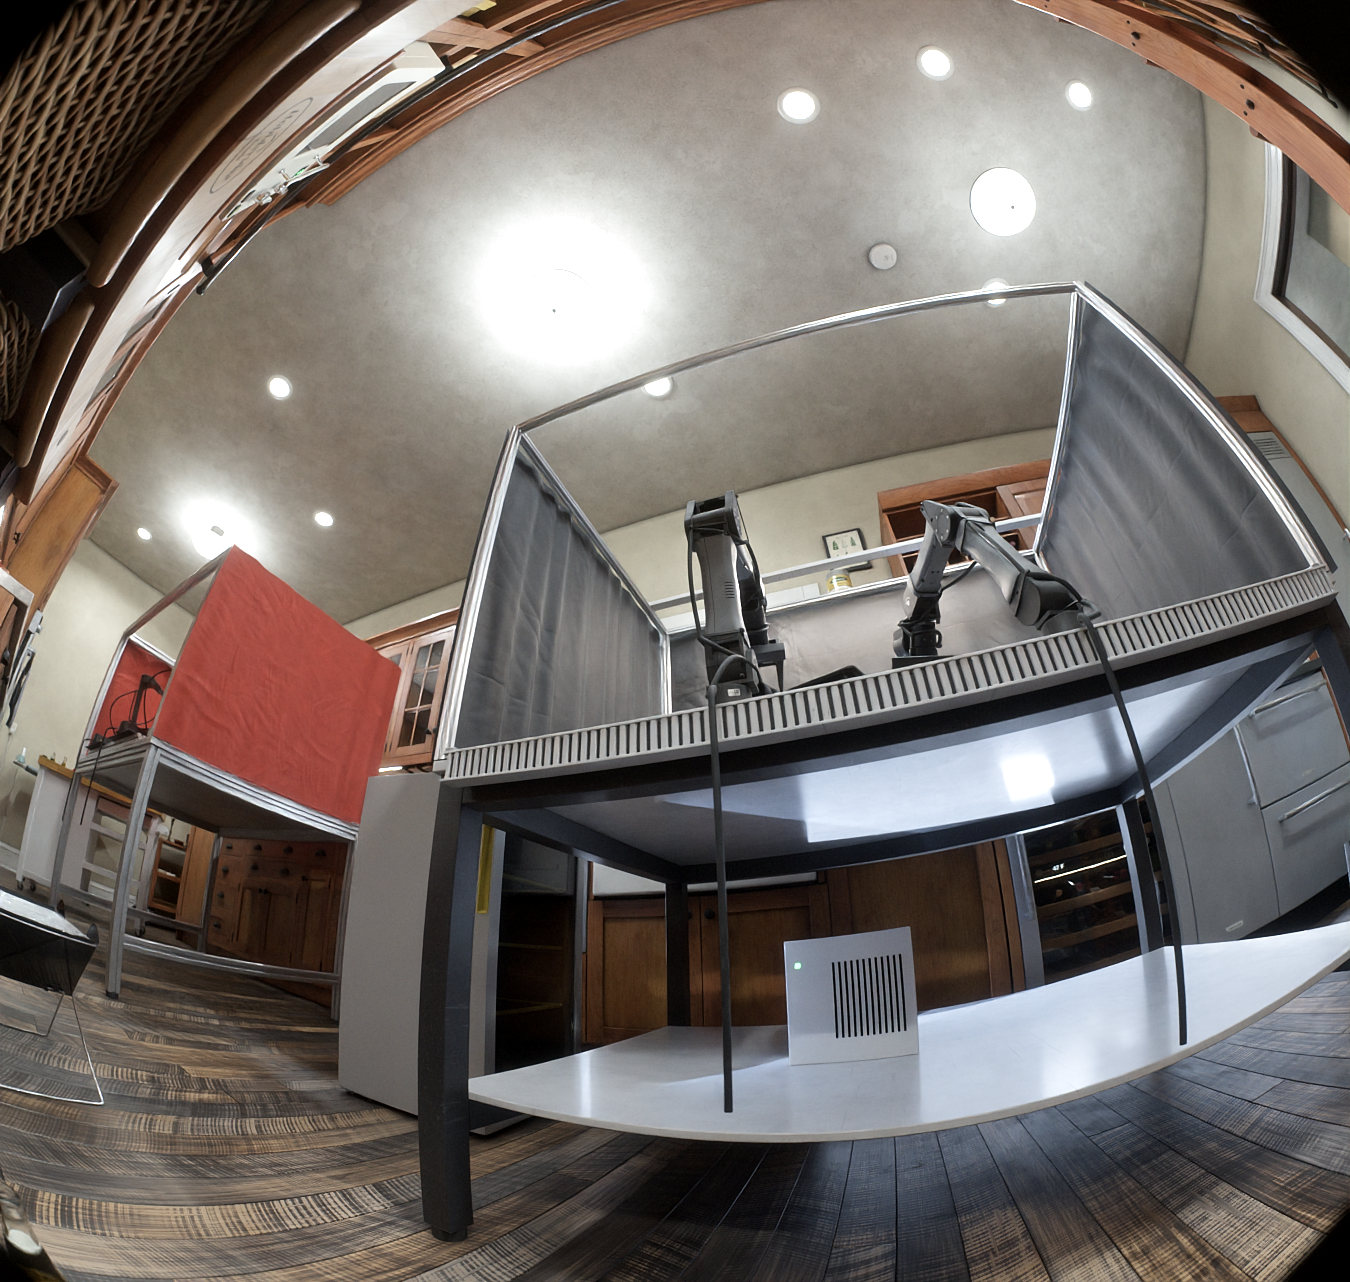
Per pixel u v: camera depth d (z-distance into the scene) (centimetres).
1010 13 65.5
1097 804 104.8
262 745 167.6
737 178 165.2
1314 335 77.0
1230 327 138.1
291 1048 111.8
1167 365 55.3
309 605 201.8
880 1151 66.4
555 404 269.5
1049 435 260.1
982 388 247.6
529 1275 33.2
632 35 107.1
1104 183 124.2
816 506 300.9
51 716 253.7
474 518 342.1
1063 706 45.6
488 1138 79.4
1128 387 73.8
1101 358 79.3
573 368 250.6
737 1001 142.2
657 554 329.6
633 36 108.1
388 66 42.3
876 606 164.9
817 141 146.5
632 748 58.7
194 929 211.4
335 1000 169.5
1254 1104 22.1
